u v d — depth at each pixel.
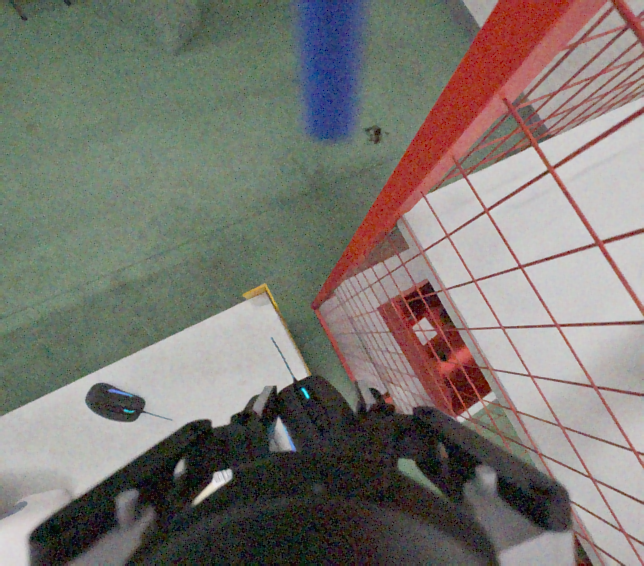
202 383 0.424
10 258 1.241
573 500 0.270
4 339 1.182
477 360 0.302
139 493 0.080
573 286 0.314
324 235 1.470
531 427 0.278
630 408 0.297
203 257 1.361
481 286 0.298
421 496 0.071
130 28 1.479
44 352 1.194
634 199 0.351
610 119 0.370
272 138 1.529
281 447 0.424
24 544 0.312
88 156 1.370
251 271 1.382
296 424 0.144
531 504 0.068
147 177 1.393
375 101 1.670
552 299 0.308
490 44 0.132
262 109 1.553
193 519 0.066
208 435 0.111
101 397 0.381
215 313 1.322
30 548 0.060
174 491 0.093
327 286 0.762
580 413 0.288
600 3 0.111
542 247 0.318
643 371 0.307
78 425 0.392
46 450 0.382
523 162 0.336
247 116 1.532
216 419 0.418
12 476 0.371
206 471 0.108
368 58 1.720
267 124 1.540
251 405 0.142
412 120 1.683
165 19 1.384
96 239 1.306
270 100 1.570
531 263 0.184
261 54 1.616
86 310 1.246
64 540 0.062
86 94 1.425
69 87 1.419
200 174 1.434
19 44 1.423
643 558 0.270
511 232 0.316
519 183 0.330
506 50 0.128
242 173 1.468
